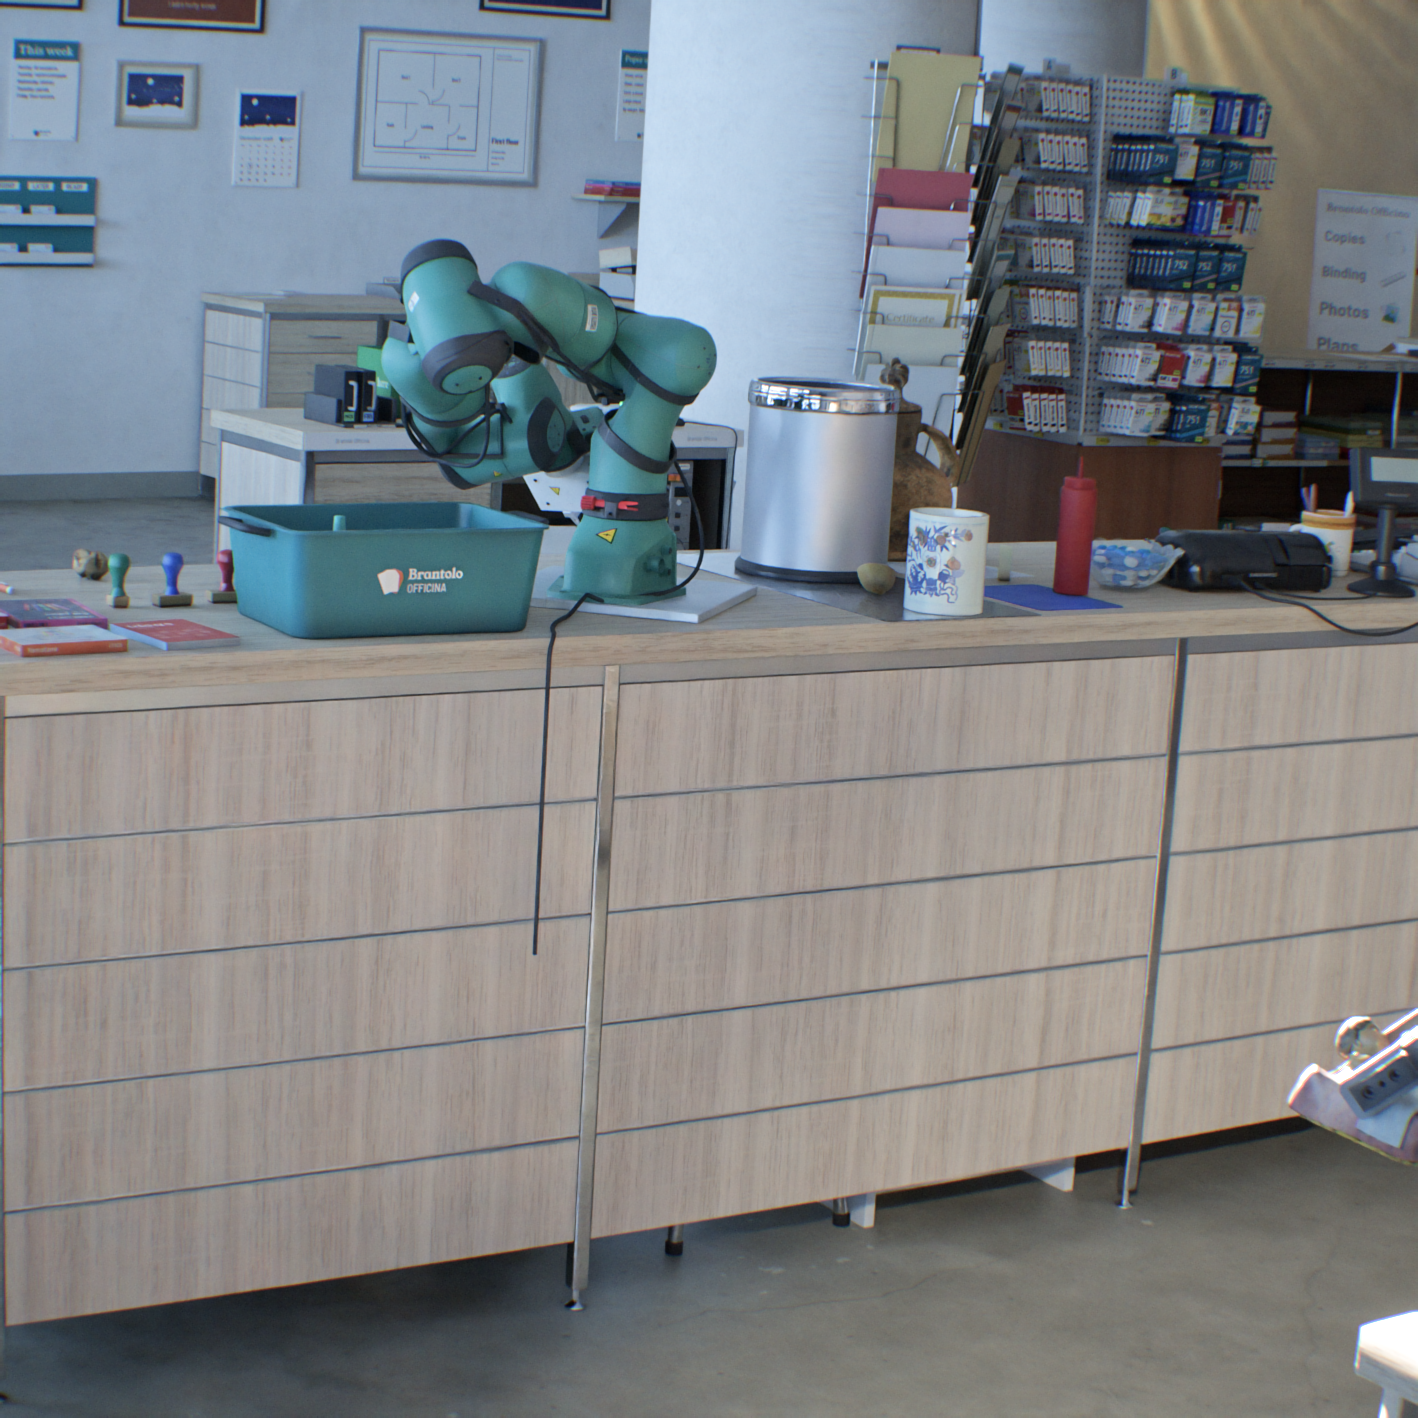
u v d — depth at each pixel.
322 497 6.372
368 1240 3.916
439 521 4.066
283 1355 3.893
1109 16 9.833
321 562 3.726
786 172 7.684
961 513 4.313
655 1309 4.137
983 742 4.306
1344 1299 4.289
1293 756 4.648
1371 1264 4.436
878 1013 4.299
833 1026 4.260
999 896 4.378
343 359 12.343
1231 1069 4.708
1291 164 18.983
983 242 7.921
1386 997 4.873
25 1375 3.760
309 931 3.783
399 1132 3.910
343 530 3.877
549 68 13.331
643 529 4.154
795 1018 4.221
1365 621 4.658
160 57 12.341
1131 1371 3.996
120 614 3.867
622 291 13.307
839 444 4.458
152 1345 3.891
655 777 4.017
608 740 3.964
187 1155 3.749
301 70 12.696
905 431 4.745
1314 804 4.693
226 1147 3.777
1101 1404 3.881
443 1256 3.983
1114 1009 4.545
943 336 7.735
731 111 7.707
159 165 12.438
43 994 3.602
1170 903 4.565
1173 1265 4.404
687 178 7.820
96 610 3.888
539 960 3.975
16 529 11.517
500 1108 3.987
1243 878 4.639
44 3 12.011
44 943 3.590
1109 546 4.653
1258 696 4.582
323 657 3.704
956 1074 4.401
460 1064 3.940
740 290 7.771
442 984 3.902
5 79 11.998
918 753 4.247
